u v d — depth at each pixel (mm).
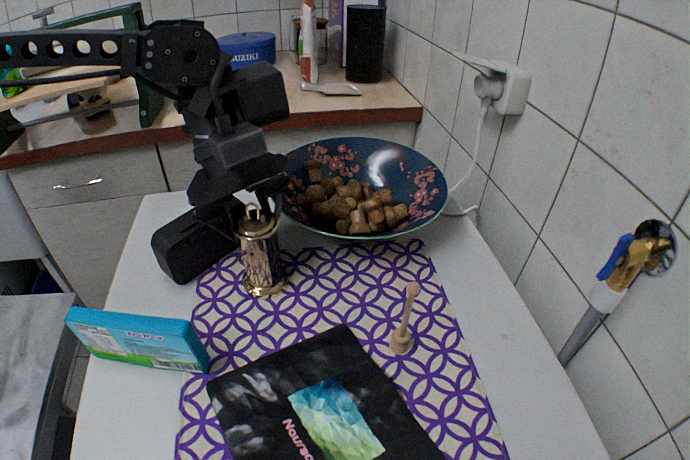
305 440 289
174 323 305
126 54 285
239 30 1132
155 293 428
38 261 1367
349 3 902
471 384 340
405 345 360
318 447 282
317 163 528
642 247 247
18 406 375
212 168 371
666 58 221
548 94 395
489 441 290
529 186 461
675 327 237
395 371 355
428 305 424
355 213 470
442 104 698
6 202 736
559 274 411
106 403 305
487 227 585
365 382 332
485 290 444
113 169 758
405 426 304
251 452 274
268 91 371
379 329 397
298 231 530
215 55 321
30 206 757
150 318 308
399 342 356
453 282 456
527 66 424
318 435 297
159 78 307
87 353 1186
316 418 312
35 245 858
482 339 386
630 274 259
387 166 576
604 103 309
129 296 421
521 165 474
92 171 747
